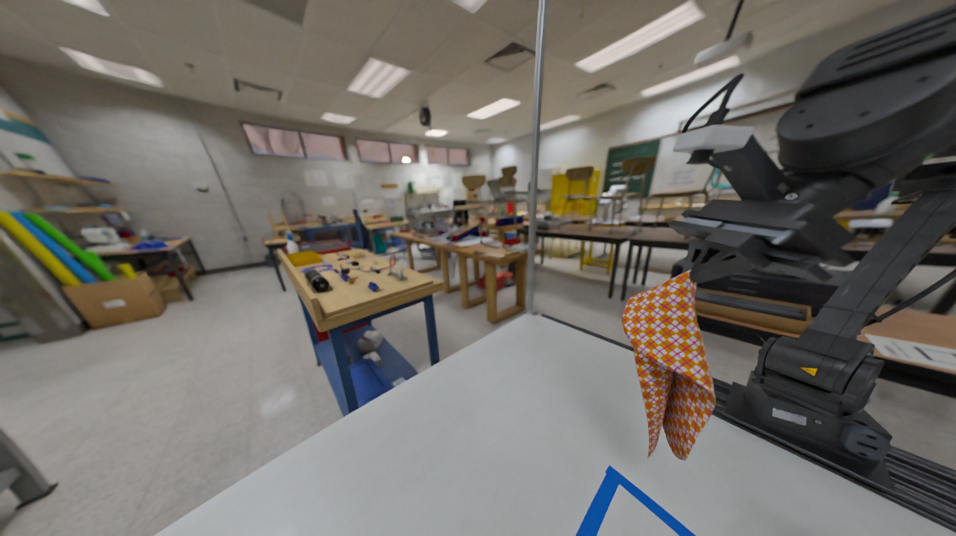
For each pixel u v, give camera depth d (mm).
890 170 257
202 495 1300
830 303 504
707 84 4971
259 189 5276
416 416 611
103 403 1978
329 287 1178
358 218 4864
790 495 469
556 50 3279
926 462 519
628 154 5983
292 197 5618
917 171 525
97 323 3102
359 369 1468
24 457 1405
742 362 1905
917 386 871
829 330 491
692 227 317
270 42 2952
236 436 1559
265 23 2681
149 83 4145
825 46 4242
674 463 498
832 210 267
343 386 1034
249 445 1493
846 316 489
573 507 436
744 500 457
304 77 3654
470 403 637
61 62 3888
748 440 545
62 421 1879
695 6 2947
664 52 3753
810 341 486
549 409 608
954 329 1003
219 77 3786
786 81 4457
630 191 6111
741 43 2864
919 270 3366
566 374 716
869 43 240
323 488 488
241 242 5268
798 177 274
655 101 5489
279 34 2818
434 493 461
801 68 4368
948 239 1838
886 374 892
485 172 9049
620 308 2729
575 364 754
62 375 2357
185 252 4876
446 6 2438
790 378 562
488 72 3654
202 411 1774
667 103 5368
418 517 434
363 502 460
